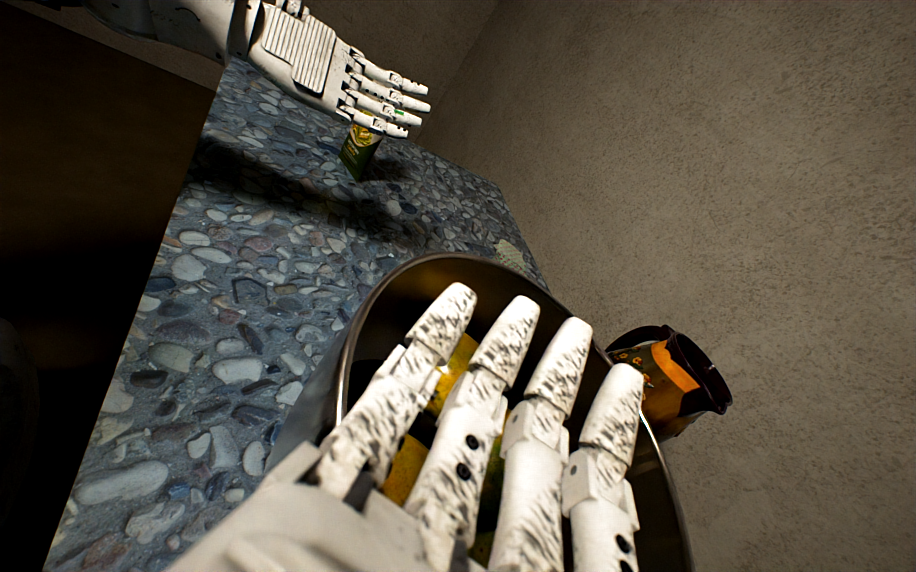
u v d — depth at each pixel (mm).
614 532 74
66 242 968
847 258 617
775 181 718
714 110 835
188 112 1544
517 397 318
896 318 562
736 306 734
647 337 534
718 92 835
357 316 143
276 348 366
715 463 718
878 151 609
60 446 735
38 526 659
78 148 1150
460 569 50
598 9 1185
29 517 659
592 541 72
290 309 404
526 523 65
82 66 1359
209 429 292
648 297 885
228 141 511
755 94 773
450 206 809
